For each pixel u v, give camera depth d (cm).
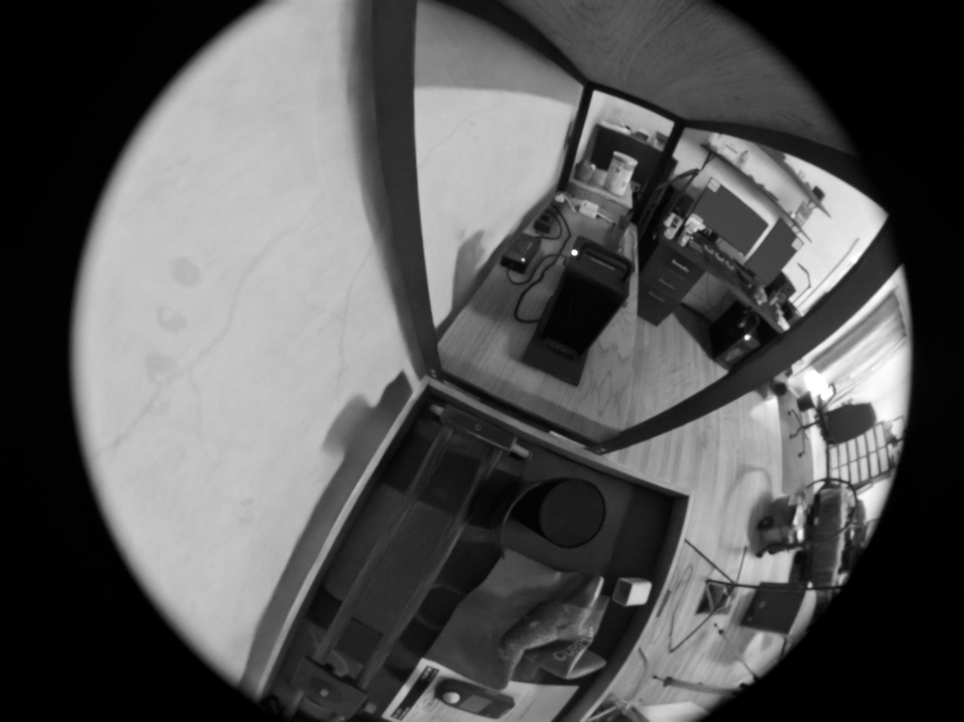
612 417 38.5
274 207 9.6
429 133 17.7
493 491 32.5
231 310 9.6
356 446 32.8
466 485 32.6
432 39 8.8
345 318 21.4
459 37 10.2
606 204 84.6
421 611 21.4
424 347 35.9
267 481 15.9
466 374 40.1
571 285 31.6
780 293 101.6
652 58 10.8
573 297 33.1
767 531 73.7
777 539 62.3
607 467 32.1
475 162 28.2
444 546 23.1
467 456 34.9
